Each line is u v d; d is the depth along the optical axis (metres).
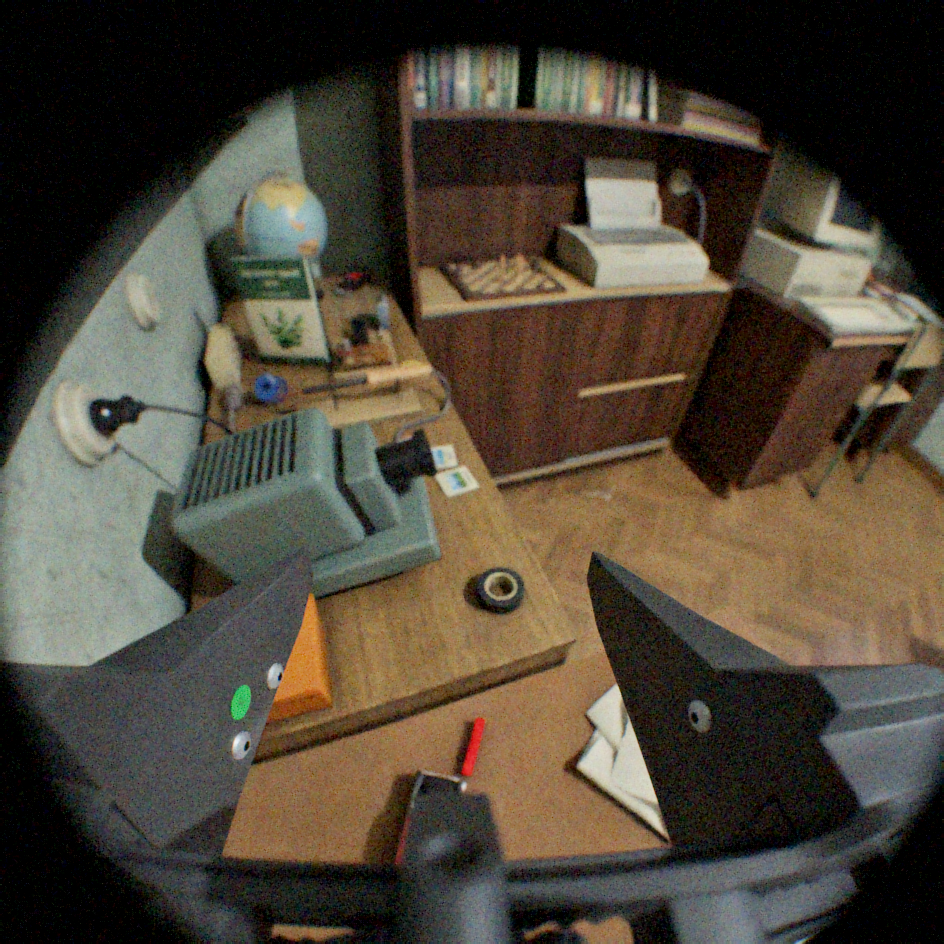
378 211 1.116
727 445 1.601
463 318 1.134
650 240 1.200
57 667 0.056
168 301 0.688
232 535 0.410
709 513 1.687
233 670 0.086
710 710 0.078
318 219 0.892
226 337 0.804
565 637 0.494
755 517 1.684
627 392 1.557
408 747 0.378
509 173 1.124
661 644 0.092
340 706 0.437
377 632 0.490
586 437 1.661
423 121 0.961
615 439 1.726
